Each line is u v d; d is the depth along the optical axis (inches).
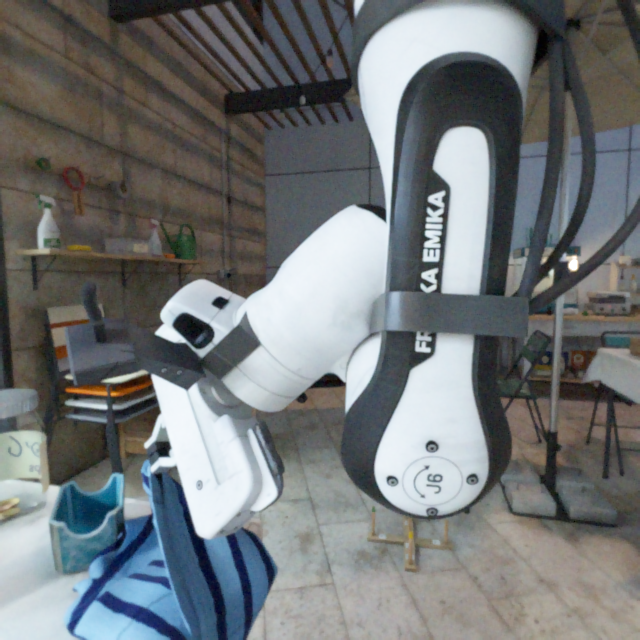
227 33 159.85
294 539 70.36
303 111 192.11
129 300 109.86
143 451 100.61
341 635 51.21
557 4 8.37
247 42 123.87
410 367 8.31
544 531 72.16
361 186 188.24
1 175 75.82
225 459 12.59
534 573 61.84
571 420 128.71
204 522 12.49
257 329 11.66
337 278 10.69
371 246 10.44
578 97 8.72
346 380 12.96
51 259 86.54
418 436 8.41
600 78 81.66
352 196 189.69
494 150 7.38
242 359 11.75
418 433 8.41
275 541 69.83
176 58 127.90
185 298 12.18
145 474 15.31
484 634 51.20
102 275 100.43
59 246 81.27
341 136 188.60
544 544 68.61
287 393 12.41
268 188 199.80
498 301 7.81
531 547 67.87
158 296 121.86
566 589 58.54
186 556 14.68
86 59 94.15
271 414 135.77
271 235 201.50
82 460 95.44
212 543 15.58
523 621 53.10
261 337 11.59
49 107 85.18
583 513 74.23
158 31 119.04
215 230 154.11
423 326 7.83
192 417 13.87
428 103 7.40
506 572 62.12
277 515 77.57
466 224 7.70
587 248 166.97
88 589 14.06
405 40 8.10
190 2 95.35
